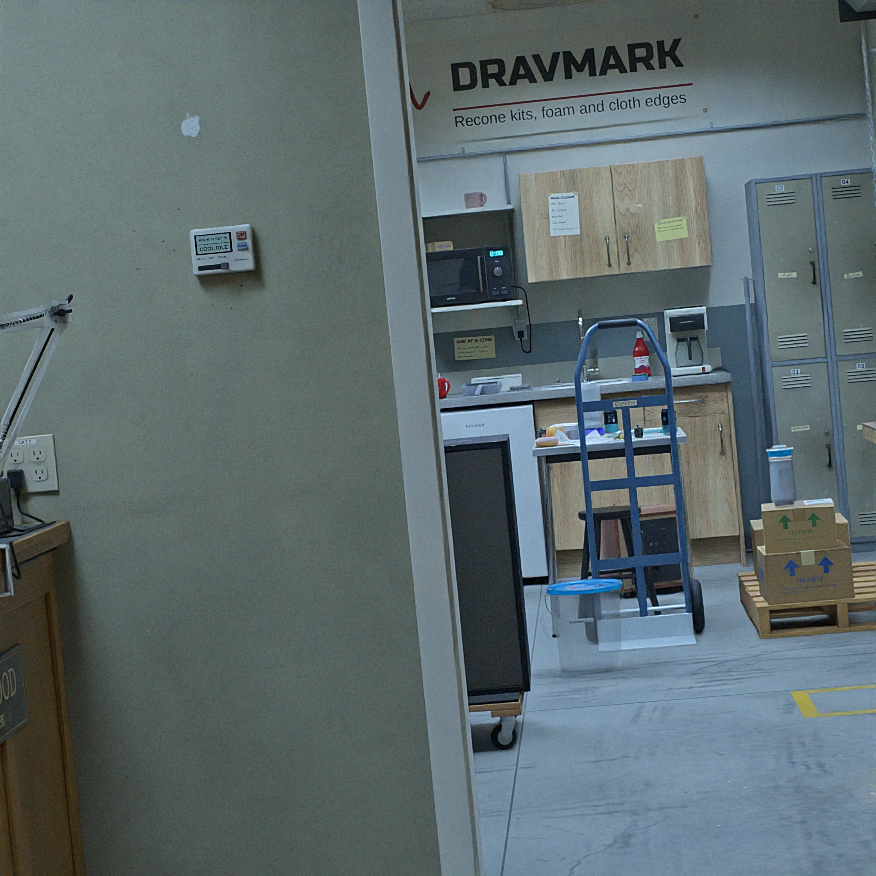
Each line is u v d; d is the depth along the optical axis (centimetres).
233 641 427.2
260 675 427.3
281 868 429.5
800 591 778.9
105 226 423.8
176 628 427.9
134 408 425.7
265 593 426.2
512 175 1043.1
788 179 994.1
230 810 429.4
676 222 1009.2
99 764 430.7
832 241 994.5
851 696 654.6
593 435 854.1
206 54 420.3
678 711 657.0
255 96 420.2
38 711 407.7
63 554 428.5
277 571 425.7
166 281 423.6
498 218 1044.9
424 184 1046.3
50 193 424.1
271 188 421.1
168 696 428.8
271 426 424.0
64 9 421.7
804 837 491.6
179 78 421.0
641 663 751.4
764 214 995.9
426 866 427.4
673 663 745.0
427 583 422.4
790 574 778.7
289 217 421.2
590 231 1012.3
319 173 420.2
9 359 426.8
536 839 513.6
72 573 428.6
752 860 475.9
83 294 424.9
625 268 1012.2
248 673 427.4
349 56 418.4
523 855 499.6
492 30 1039.4
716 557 998.3
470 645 629.6
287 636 426.4
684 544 798.4
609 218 1011.3
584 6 1035.7
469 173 1044.5
